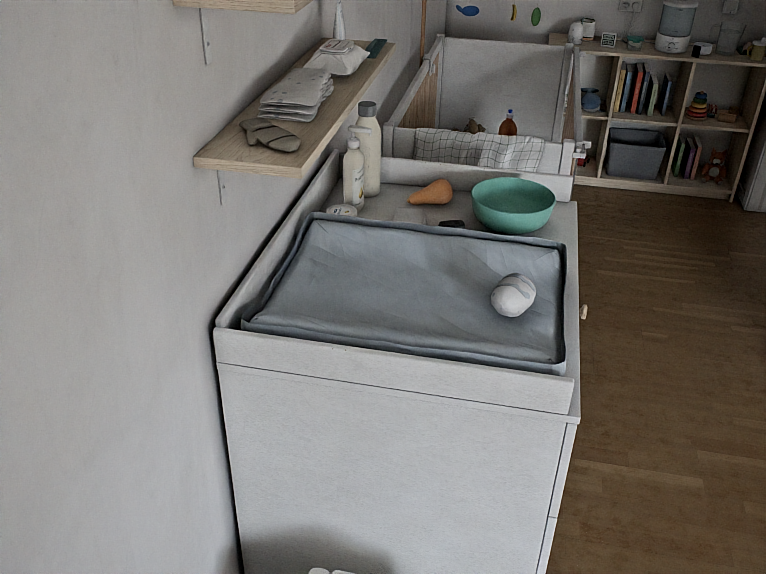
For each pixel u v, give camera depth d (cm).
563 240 186.1
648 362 291.6
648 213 399.9
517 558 155.3
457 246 169.8
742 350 299.3
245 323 141.6
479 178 205.5
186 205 125.2
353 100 151.1
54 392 94.6
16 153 81.8
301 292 157.6
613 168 420.2
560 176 200.6
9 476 87.8
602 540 220.0
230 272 148.7
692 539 220.9
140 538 124.2
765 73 377.7
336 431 146.6
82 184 94.8
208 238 135.9
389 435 144.2
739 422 263.8
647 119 403.2
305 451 151.4
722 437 257.3
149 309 117.0
